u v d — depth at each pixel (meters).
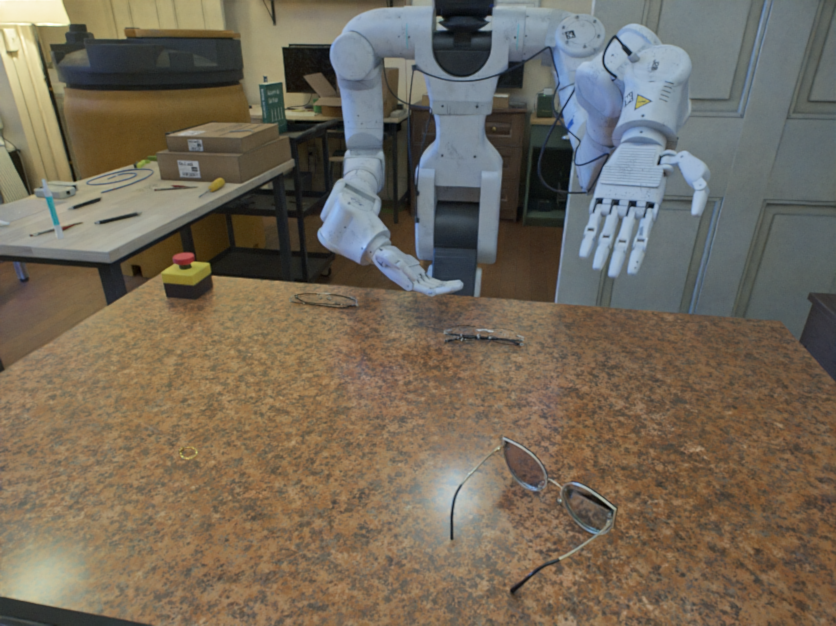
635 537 0.583
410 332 0.991
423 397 0.810
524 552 0.565
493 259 1.367
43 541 0.574
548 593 0.523
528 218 4.013
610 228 0.671
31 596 0.517
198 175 2.022
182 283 1.096
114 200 1.789
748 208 1.475
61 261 1.454
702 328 1.012
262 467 0.675
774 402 0.804
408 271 0.917
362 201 1.031
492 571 0.545
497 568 0.548
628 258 1.584
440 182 1.294
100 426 0.745
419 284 0.959
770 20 1.287
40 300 2.851
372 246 0.991
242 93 3.192
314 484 0.650
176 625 0.492
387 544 0.573
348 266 3.308
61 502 0.622
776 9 1.277
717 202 1.482
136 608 0.507
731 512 0.615
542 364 0.895
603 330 1.002
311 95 4.372
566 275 1.625
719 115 1.390
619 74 0.715
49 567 0.545
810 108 1.365
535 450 0.706
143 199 1.803
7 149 3.606
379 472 0.669
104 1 4.281
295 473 0.666
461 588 0.527
